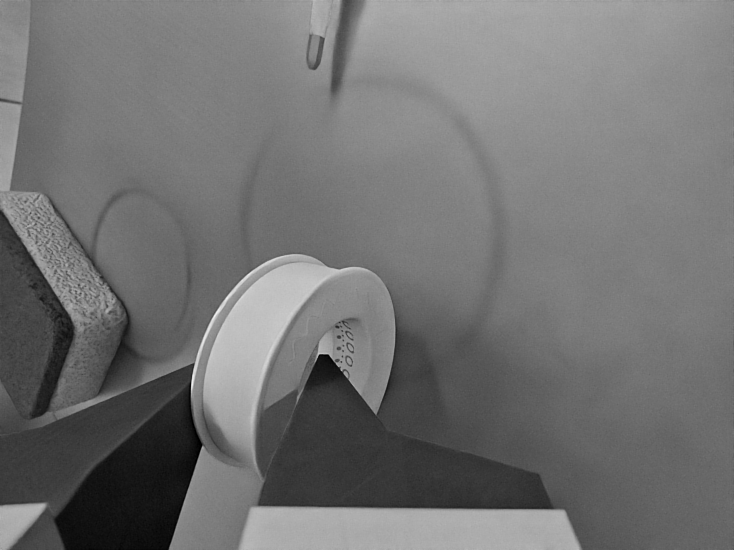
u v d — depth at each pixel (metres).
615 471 0.108
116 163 0.198
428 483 0.061
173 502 0.090
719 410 0.095
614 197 0.100
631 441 0.105
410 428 0.136
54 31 0.210
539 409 0.115
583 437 0.110
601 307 0.105
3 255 0.197
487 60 0.111
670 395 0.100
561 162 0.105
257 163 0.155
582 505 0.113
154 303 0.197
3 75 0.577
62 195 0.226
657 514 0.104
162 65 0.174
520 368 0.116
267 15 0.144
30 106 0.232
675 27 0.091
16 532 0.053
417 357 0.132
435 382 0.130
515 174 0.111
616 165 0.099
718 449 0.096
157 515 0.083
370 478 0.062
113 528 0.069
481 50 0.111
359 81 0.130
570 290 0.108
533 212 0.110
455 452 0.068
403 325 0.133
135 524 0.076
